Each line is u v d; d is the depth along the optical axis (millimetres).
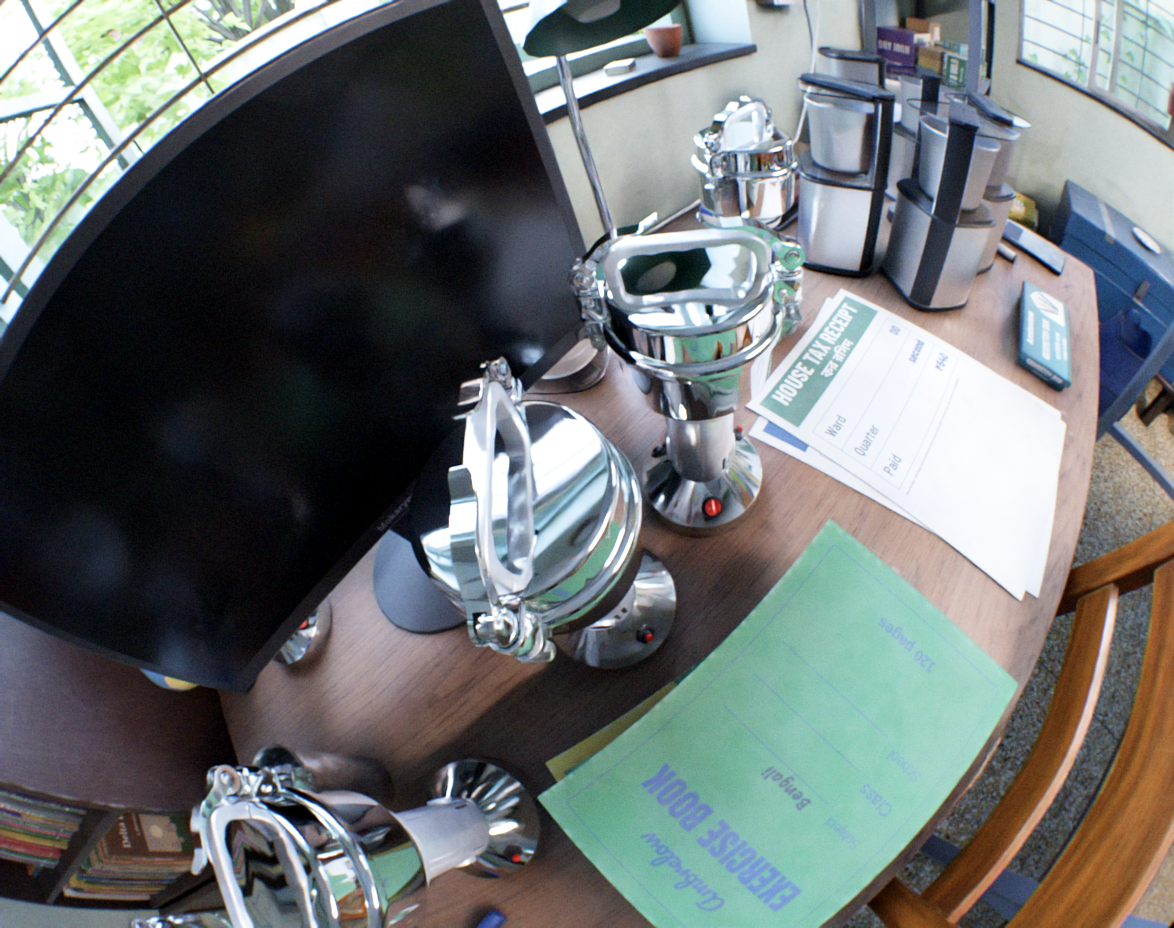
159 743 252
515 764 254
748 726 180
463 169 192
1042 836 284
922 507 260
